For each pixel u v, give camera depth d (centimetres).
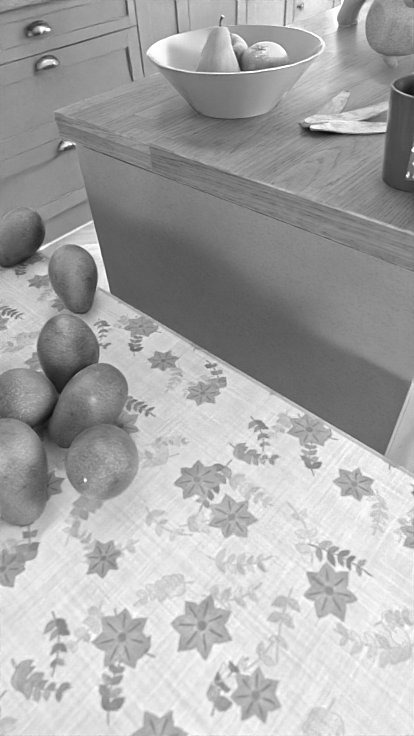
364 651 37.0
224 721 34.4
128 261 86.3
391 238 48.8
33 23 166.1
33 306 68.6
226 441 51.0
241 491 46.9
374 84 77.1
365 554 42.1
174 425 52.8
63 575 42.2
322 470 48.0
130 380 57.8
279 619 38.9
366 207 50.7
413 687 35.3
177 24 209.8
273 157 60.3
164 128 68.7
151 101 76.8
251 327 72.8
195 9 212.8
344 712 34.5
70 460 42.8
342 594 39.9
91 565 42.6
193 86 64.2
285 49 74.5
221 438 51.3
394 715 34.2
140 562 42.6
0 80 166.7
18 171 186.2
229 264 68.0
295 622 38.7
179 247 73.7
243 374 57.5
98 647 38.1
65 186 205.4
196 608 39.8
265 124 67.8
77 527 45.2
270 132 65.8
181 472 48.7
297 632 38.2
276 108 71.9
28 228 71.7
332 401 69.7
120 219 80.4
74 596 40.9
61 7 170.7
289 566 41.7
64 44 177.3
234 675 36.4
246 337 75.1
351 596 39.8
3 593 41.4
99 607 40.2
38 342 51.2
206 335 82.6
